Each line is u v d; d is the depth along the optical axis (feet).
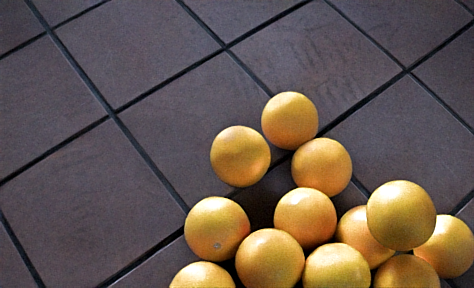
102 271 1.953
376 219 1.688
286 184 2.164
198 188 2.144
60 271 1.946
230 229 1.818
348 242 1.851
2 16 2.593
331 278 1.669
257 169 1.981
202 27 2.598
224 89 2.395
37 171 2.155
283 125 2.053
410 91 2.429
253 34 2.575
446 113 2.373
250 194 2.136
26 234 2.015
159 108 2.333
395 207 1.647
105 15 2.607
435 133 2.315
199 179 2.164
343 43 2.561
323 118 2.333
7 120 2.276
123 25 2.575
